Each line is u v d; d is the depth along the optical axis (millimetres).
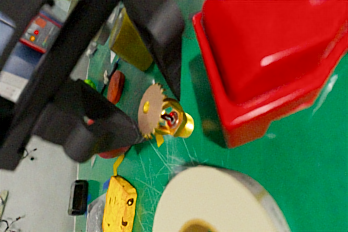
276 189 87
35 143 1912
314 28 50
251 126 76
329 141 73
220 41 76
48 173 1857
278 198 85
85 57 3784
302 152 81
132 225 186
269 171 93
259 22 62
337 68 76
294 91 62
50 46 72
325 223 67
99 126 85
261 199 68
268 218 56
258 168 98
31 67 2509
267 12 62
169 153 167
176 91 124
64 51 57
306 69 58
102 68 504
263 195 77
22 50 2526
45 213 1614
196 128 147
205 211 76
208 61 89
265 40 58
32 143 1882
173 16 71
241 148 110
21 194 1528
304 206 75
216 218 71
